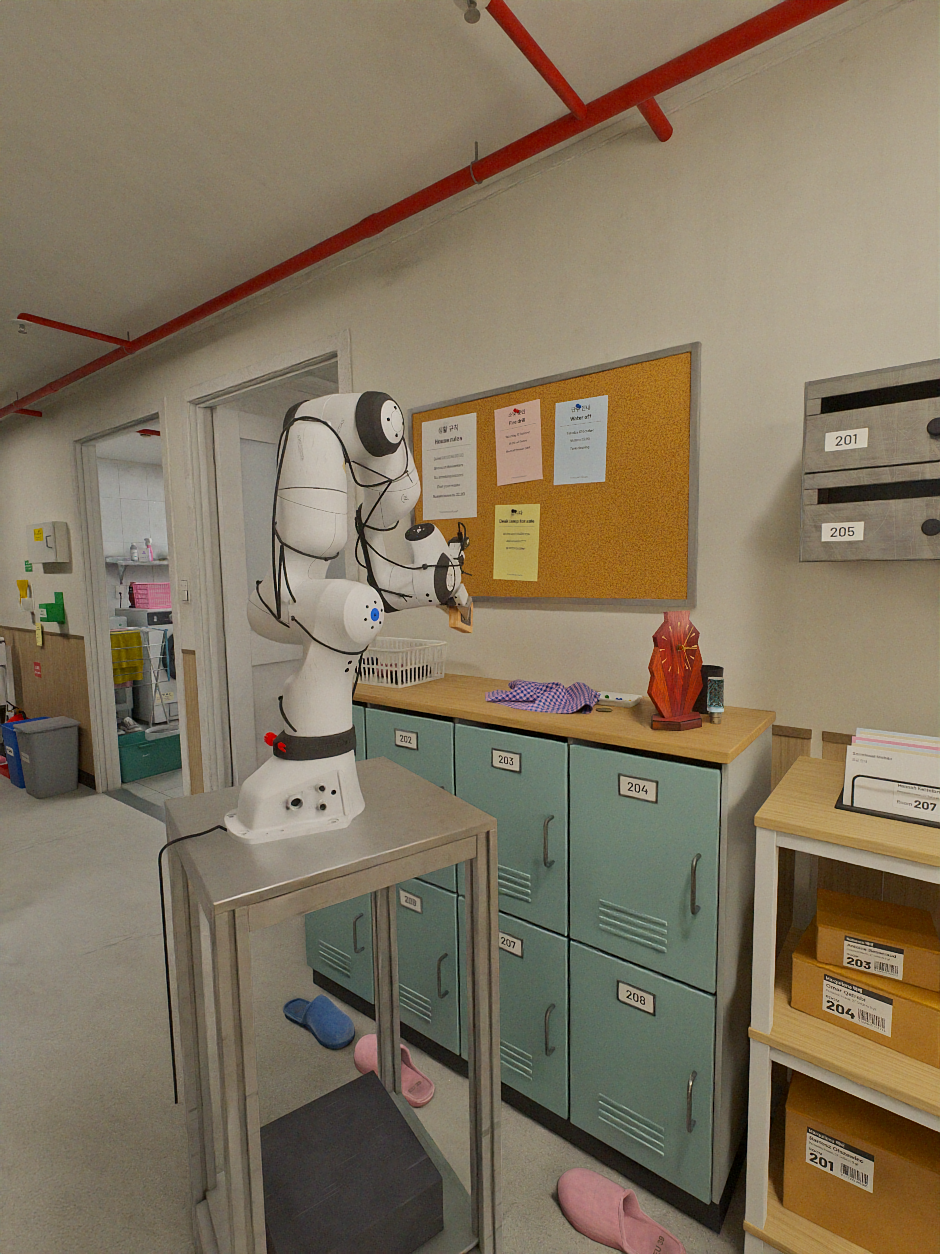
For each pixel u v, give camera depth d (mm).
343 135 1488
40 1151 1391
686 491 1428
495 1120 1030
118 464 5625
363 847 892
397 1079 1362
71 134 1469
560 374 1591
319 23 1183
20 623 4281
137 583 5505
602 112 1309
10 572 4314
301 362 2224
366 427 985
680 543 1446
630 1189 1212
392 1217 1008
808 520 1056
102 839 3027
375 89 1347
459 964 1511
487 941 1002
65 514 3645
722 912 1121
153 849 2908
